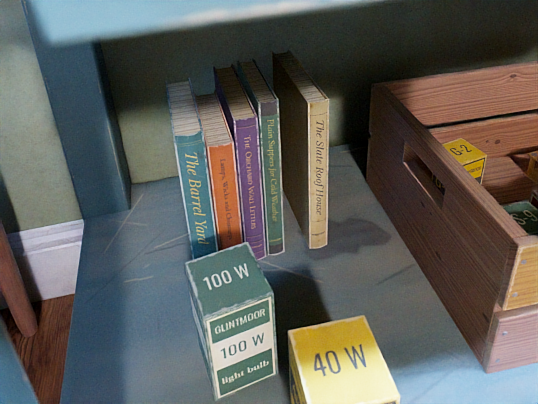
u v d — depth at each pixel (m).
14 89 0.672
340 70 0.782
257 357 0.441
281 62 0.618
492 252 0.416
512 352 0.443
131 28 0.101
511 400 0.430
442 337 0.488
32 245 0.774
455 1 0.776
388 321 0.508
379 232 0.623
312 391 0.337
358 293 0.542
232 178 0.531
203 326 0.399
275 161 0.538
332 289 0.549
